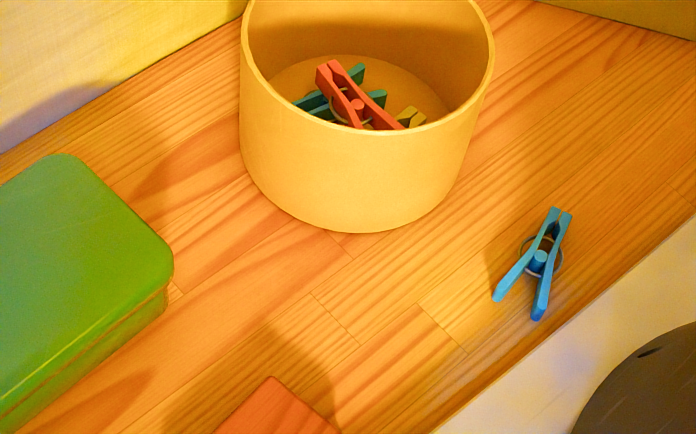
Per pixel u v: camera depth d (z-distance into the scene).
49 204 0.437
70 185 0.444
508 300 0.488
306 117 0.429
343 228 0.494
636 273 0.483
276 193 0.493
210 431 0.435
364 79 0.550
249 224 0.497
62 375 0.418
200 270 0.480
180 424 0.436
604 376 0.450
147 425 0.434
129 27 0.513
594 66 0.583
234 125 0.530
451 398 0.456
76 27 0.483
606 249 0.511
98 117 0.524
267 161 0.478
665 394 0.371
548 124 0.554
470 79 0.502
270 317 0.470
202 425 0.436
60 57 0.490
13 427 0.414
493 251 0.503
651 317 0.470
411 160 0.450
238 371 0.453
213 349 0.457
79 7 0.474
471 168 0.531
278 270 0.484
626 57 0.591
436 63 0.534
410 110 0.523
